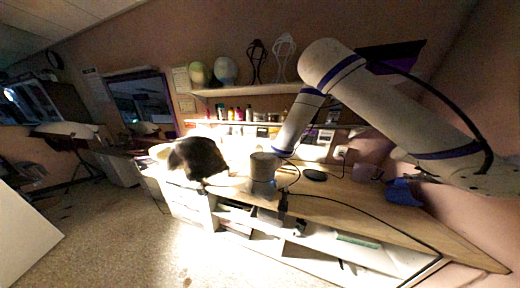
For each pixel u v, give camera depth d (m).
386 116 0.279
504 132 0.361
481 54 0.437
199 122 1.044
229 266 0.801
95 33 1.223
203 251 0.887
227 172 0.748
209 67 0.955
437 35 0.538
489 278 0.343
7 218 0.715
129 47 1.146
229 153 1.219
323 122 0.832
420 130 0.252
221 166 0.611
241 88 0.744
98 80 1.503
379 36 0.596
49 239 0.877
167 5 0.880
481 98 0.418
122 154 1.262
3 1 0.955
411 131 0.261
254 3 0.709
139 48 1.112
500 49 0.396
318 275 0.714
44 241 0.850
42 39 1.432
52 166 1.515
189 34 0.907
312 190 0.652
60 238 0.940
